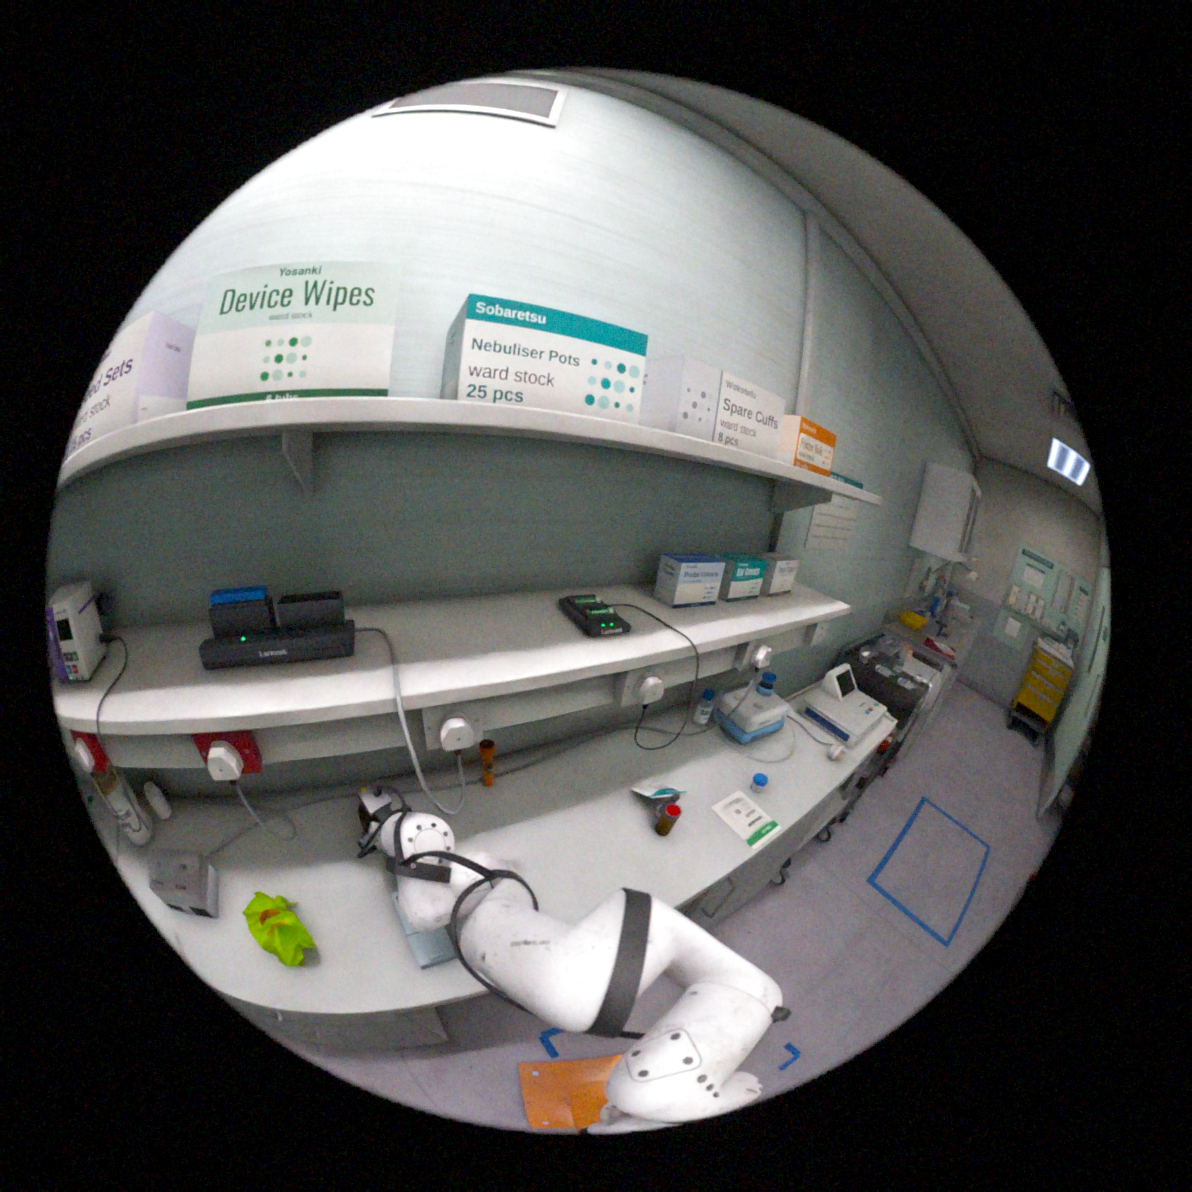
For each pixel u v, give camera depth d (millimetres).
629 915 241
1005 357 863
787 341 876
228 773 331
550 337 410
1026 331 469
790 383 940
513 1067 615
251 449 457
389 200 375
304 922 416
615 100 366
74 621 216
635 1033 188
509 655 552
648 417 587
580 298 606
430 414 333
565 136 413
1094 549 1321
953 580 3355
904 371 1286
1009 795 1526
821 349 954
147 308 205
